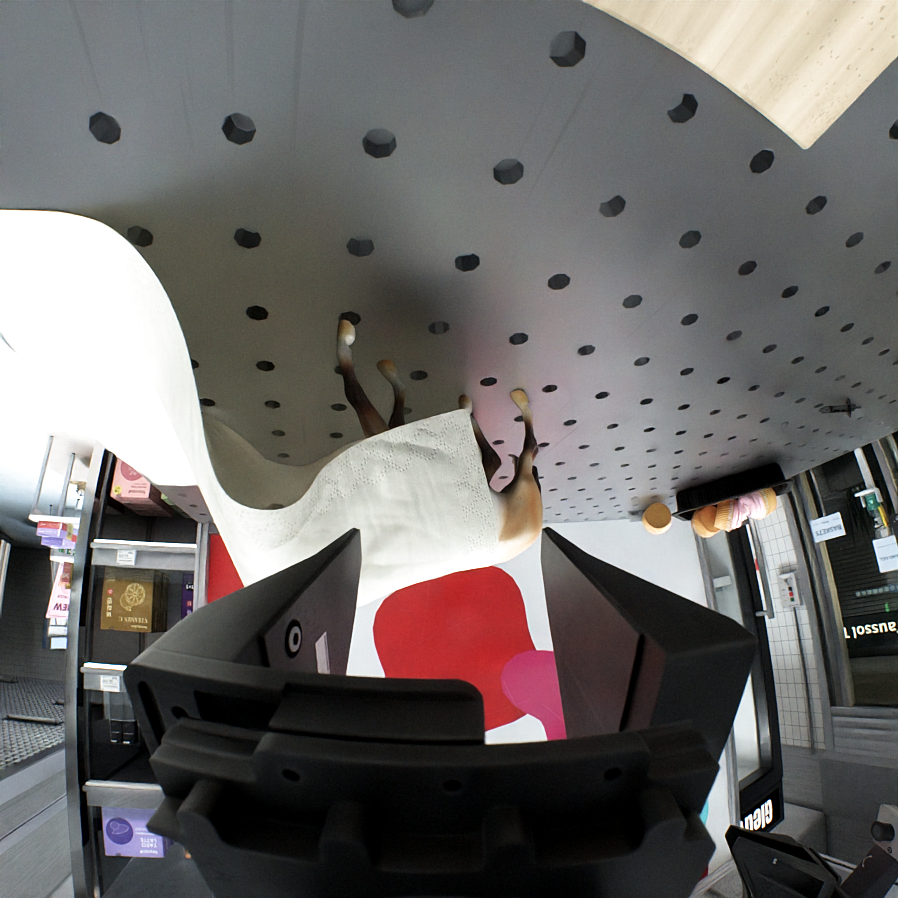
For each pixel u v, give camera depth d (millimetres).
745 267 190
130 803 551
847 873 900
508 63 97
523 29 87
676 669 57
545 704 679
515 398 305
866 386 327
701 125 113
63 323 169
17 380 1402
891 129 99
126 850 513
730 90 98
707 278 195
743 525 1129
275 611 74
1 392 1451
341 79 98
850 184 124
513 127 120
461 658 672
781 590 2236
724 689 58
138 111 90
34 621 5247
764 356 272
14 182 95
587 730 84
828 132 104
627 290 206
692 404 348
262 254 163
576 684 94
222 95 94
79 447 2151
